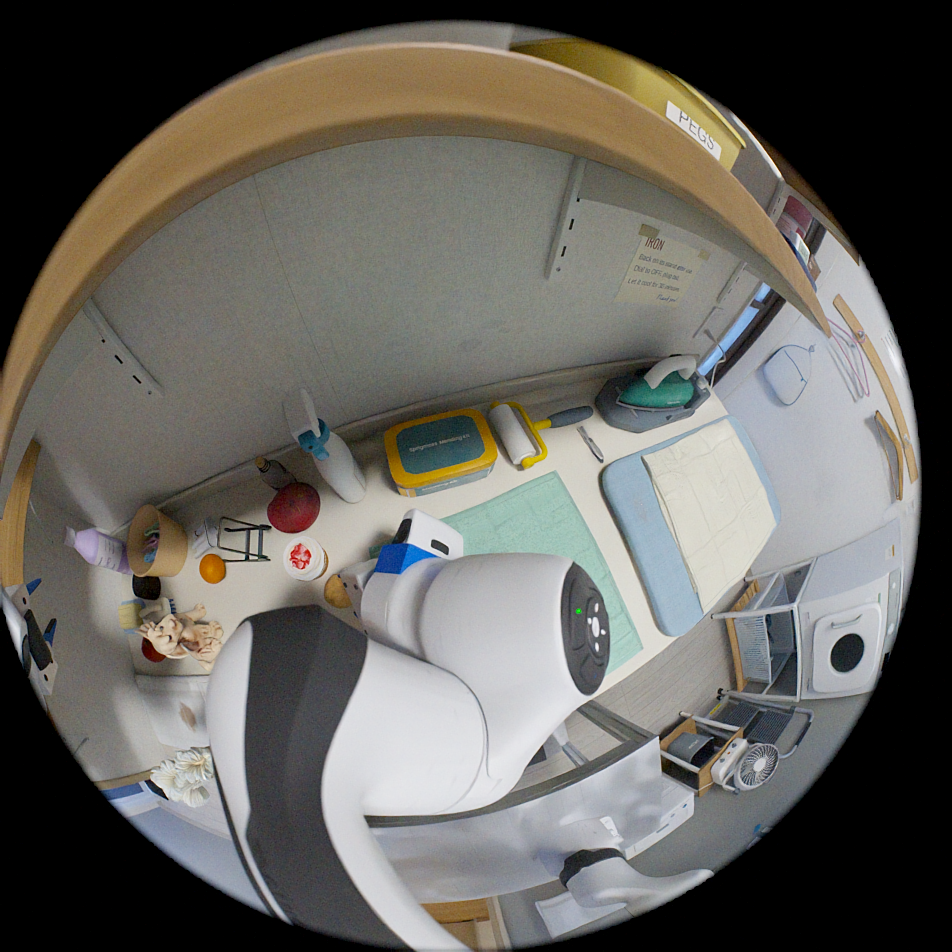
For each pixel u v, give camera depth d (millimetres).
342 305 263
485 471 437
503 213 211
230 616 358
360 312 282
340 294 250
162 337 171
